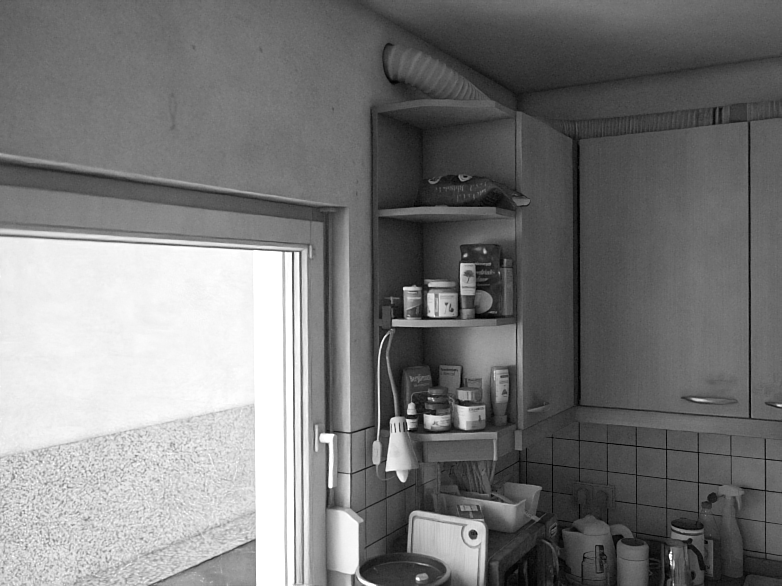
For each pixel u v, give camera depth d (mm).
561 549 2625
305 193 1720
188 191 1504
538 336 2119
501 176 2038
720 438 2495
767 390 2136
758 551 2440
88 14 1222
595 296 2386
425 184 1994
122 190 1365
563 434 2771
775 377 2125
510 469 2783
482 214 1911
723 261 2192
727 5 1951
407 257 2082
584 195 2401
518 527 2066
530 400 2063
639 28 2122
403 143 2064
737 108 2340
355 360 1898
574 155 2415
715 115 2368
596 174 2380
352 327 1886
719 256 2198
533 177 2086
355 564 1830
